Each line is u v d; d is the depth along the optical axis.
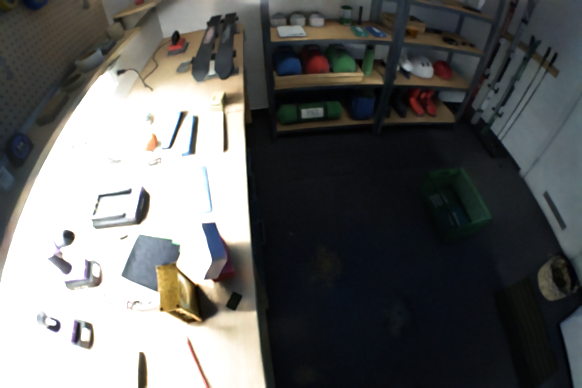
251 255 0.629
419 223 1.687
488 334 1.202
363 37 1.489
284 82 1.715
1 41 0.305
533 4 1.145
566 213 1.403
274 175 1.953
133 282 0.578
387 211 1.751
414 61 1.848
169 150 0.852
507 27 1.543
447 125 2.319
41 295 0.491
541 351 1.044
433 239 1.612
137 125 0.903
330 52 1.789
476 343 1.184
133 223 0.667
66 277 0.510
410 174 1.941
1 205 0.336
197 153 0.819
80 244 0.641
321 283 1.480
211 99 0.945
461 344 1.197
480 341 1.187
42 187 0.541
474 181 1.896
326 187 1.879
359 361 1.211
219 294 0.572
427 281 1.448
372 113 2.062
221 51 1.064
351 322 1.340
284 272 1.524
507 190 1.836
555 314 1.170
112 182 0.778
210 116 0.933
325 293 1.444
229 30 1.250
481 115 2.355
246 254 0.630
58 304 0.527
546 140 1.533
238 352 0.496
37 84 0.488
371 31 1.522
